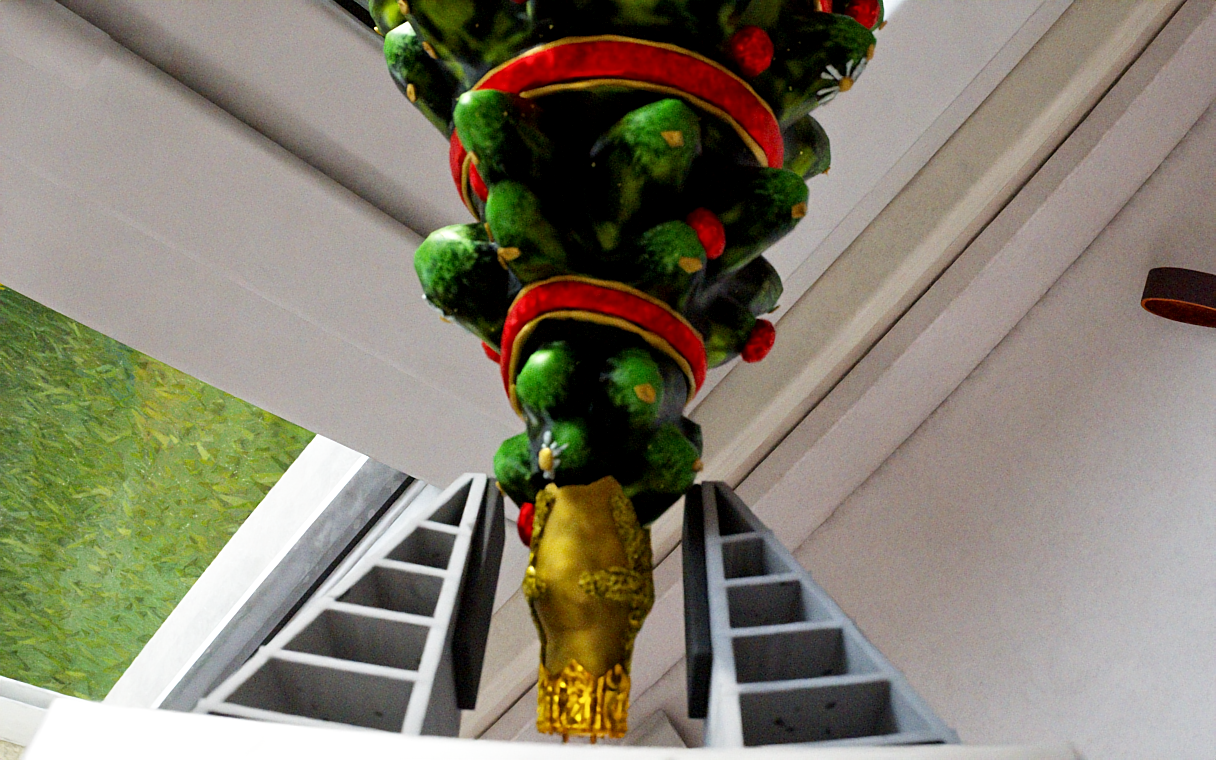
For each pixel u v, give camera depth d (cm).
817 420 55.1
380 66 33.1
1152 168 53.4
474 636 11.5
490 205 12.5
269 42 31.0
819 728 10.3
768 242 13.3
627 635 12.3
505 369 13.6
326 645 11.2
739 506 13.2
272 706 10.4
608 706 11.9
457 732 11.6
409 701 10.2
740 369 51.7
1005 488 53.2
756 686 10.0
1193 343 49.1
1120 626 46.5
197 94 30.3
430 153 35.8
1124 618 46.6
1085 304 53.9
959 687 50.7
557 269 12.9
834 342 49.0
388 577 11.9
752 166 13.3
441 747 6.5
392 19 17.4
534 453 13.1
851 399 54.2
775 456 55.9
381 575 11.9
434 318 38.4
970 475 54.8
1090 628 47.5
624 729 12.0
